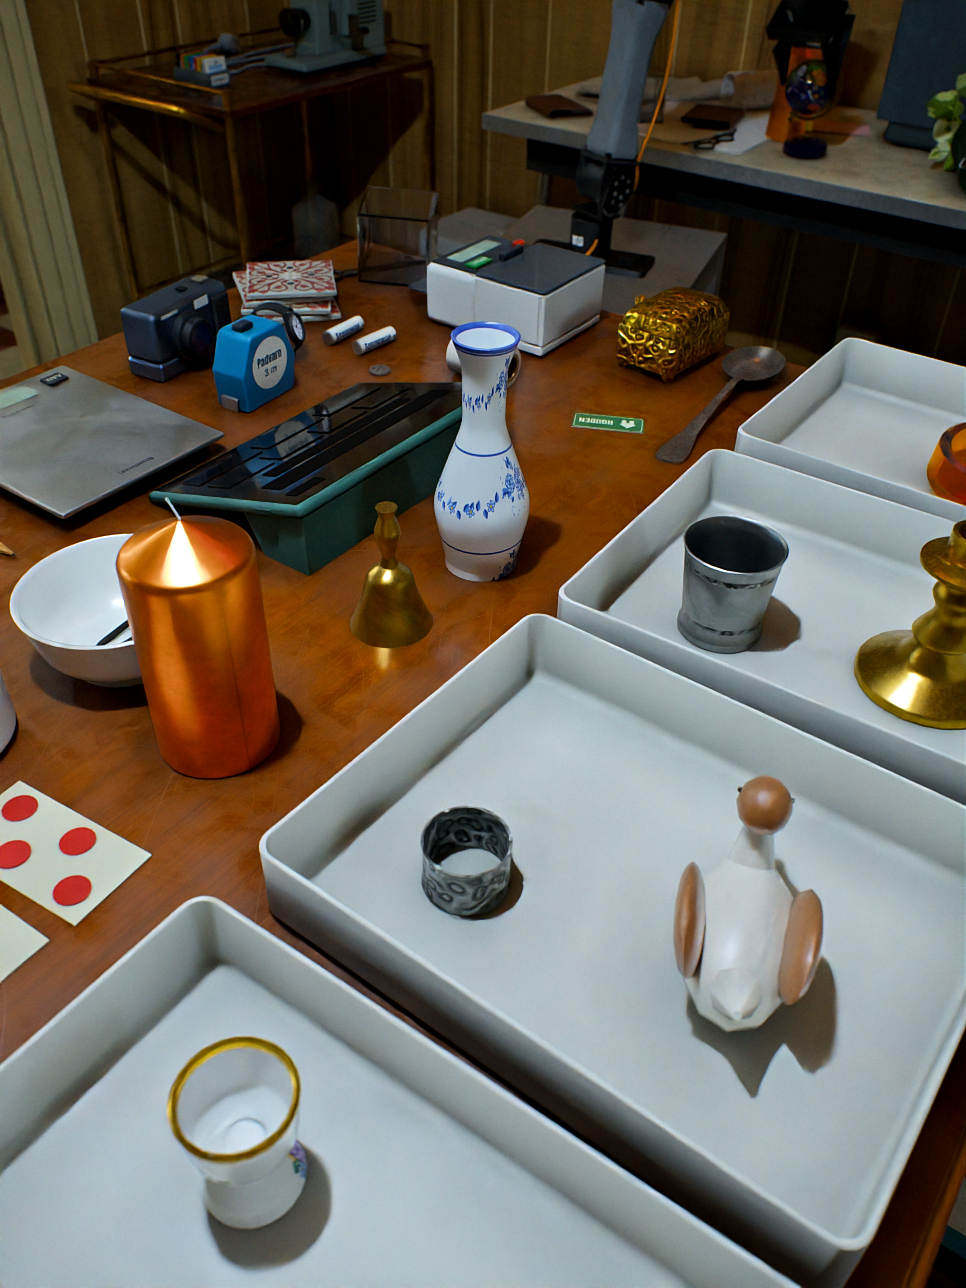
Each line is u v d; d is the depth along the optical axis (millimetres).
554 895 540
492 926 525
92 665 621
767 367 1029
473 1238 413
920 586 755
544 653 659
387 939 462
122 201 2389
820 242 2187
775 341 2354
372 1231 414
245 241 2145
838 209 1709
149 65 2264
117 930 522
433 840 546
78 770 604
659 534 775
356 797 559
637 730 635
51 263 2292
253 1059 411
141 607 529
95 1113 448
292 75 2218
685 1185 412
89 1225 413
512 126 1907
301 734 630
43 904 531
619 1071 467
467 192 2628
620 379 1010
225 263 2698
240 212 2108
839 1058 474
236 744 589
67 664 625
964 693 644
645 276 1562
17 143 2130
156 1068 464
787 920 480
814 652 695
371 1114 450
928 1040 482
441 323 1100
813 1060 473
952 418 954
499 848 551
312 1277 401
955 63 1690
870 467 885
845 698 661
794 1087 463
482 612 725
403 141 2663
